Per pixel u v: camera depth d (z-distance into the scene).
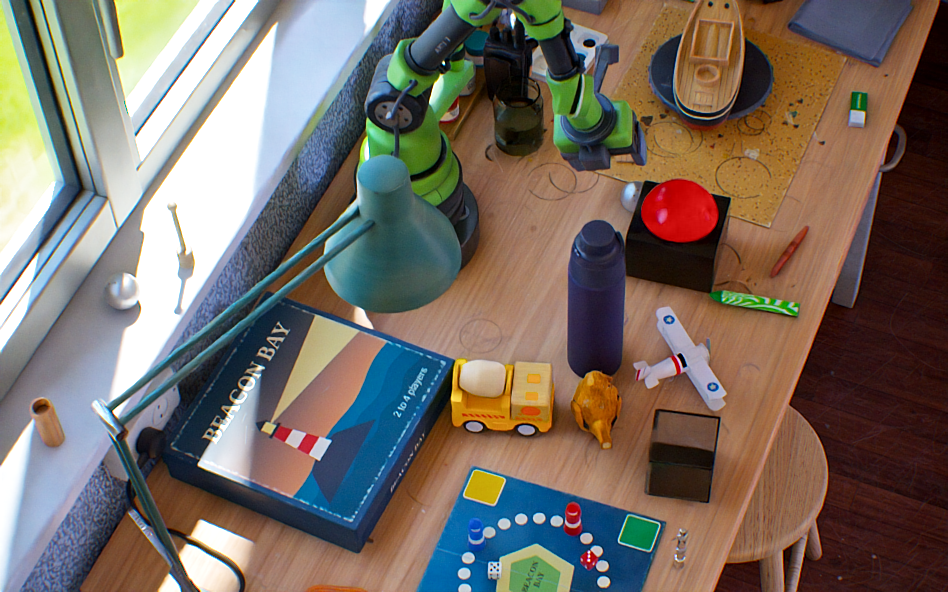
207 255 2.164
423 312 2.388
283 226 2.469
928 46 3.704
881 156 2.528
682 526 2.174
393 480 2.190
